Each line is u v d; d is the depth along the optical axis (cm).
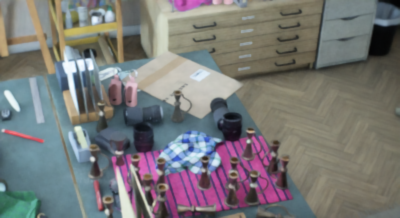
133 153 245.1
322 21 411.5
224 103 261.6
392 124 388.7
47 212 220.5
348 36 424.6
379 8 448.4
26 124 256.5
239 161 224.2
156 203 224.7
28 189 228.7
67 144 248.0
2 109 263.4
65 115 261.6
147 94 274.2
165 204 217.3
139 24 456.4
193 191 229.8
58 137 251.0
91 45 430.5
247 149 241.5
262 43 405.3
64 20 384.4
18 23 427.5
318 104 402.0
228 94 275.2
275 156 234.2
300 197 229.7
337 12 410.8
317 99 406.0
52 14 397.4
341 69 432.8
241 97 405.3
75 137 244.0
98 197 224.6
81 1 362.3
